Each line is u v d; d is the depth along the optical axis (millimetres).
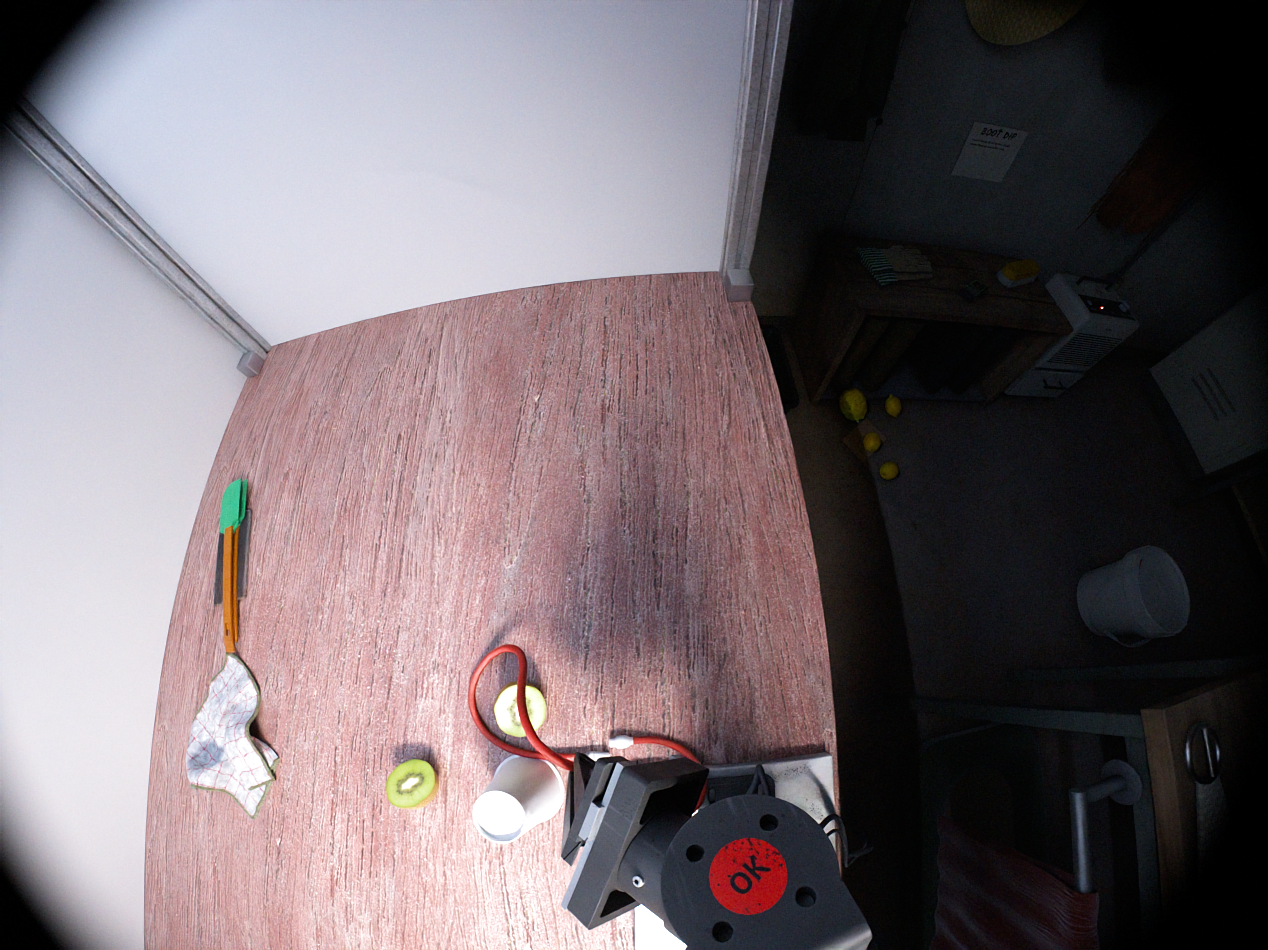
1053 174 730
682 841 120
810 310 1316
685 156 446
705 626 424
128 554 434
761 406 519
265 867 344
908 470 1282
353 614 470
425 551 492
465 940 309
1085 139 609
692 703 395
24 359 280
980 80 585
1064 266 999
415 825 365
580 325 607
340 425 592
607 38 312
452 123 391
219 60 254
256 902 324
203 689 445
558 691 414
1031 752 792
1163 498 1060
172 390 517
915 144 784
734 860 108
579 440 528
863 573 1173
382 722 415
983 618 1053
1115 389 1288
